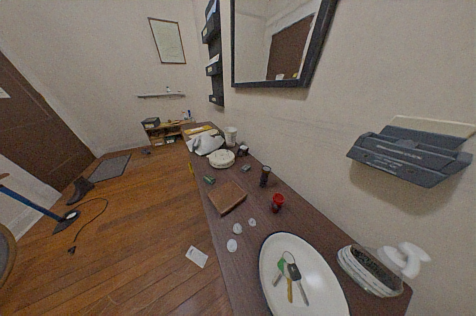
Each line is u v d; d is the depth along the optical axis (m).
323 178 0.325
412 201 0.197
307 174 0.368
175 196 1.271
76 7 1.337
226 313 0.610
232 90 0.675
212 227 0.285
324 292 0.183
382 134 0.201
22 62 1.301
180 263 0.786
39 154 1.247
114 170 1.687
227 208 0.311
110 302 0.648
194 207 1.150
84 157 1.757
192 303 0.640
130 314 0.613
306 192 0.389
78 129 1.767
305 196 0.396
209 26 0.638
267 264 0.214
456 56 0.140
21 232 0.962
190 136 0.809
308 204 0.335
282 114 0.396
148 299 0.655
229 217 0.306
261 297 0.189
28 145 1.173
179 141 2.386
